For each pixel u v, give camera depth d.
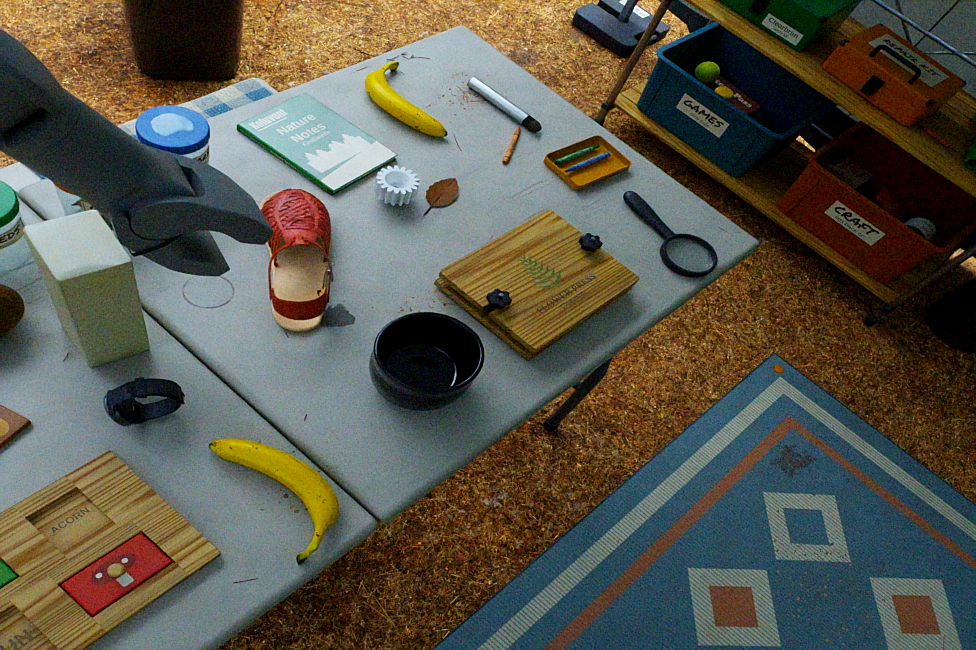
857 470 1.990
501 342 1.085
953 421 2.153
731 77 2.420
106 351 0.914
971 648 1.807
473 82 1.319
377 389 0.974
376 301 1.072
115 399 0.868
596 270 1.139
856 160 2.334
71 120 0.569
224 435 0.928
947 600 1.857
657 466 1.866
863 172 2.313
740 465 1.918
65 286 0.768
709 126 2.233
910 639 1.784
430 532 1.661
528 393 1.052
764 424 1.998
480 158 1.256
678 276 1.223
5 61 0.515
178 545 0.841
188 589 0.833
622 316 1.157
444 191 1.200
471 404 1.024
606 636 1.630
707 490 1.862
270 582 0.855
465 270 1.085
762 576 1.780
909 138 1.907
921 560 1.897
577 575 1.683
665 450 1.894
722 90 2.301
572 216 1.237
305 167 1.151
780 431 1.998
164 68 2.091
